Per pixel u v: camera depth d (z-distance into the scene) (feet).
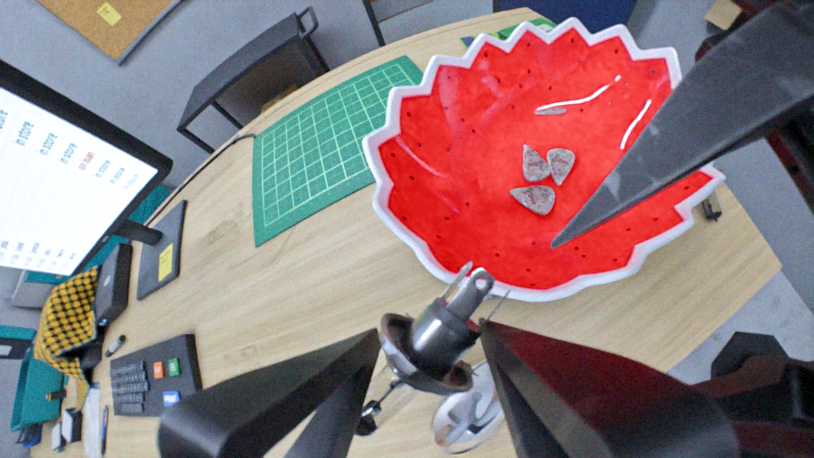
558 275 0.444
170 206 1.287
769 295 0.638
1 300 1.412
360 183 0.871
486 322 0.270
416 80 0.993
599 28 2.324
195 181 1.257
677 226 0.307
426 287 0.720
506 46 0.609
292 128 1.087
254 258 0.904
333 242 0.834
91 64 1.854
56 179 0.437
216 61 3.111
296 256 0.854
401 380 0.239
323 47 3.963
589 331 0.564
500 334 0.220
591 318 0.574
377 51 1.177
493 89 0.710
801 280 1.159
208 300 0.911
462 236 0.621
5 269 1.539
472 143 0.769
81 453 0.851
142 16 1.826
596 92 0.648
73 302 1.003
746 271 0.434
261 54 2.488
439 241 0.549
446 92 0.664
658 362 0.464
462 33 1.087
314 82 1.210
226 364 0.787
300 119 1.095
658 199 0.441
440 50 1.060
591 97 0.668
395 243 0.783
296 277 0.828
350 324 0.734
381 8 6.405
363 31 3.955
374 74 1.079
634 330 0.521
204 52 2.843
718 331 0.701
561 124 0.738
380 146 0.565
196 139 2.962
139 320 1.048
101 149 0.470
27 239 0.519
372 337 0.293
